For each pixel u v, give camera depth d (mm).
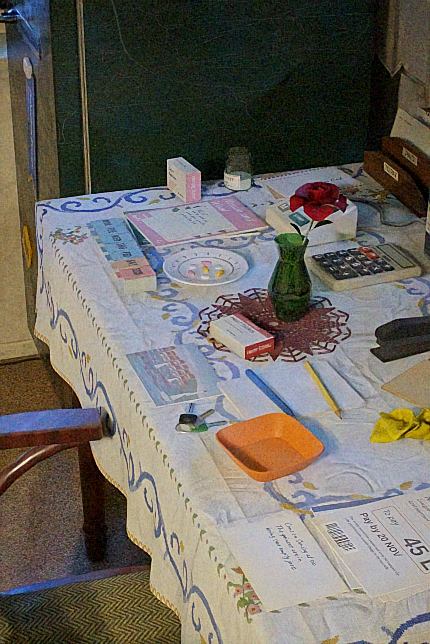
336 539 1405
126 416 1730
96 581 1814
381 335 1755
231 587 1356
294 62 2515
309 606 1319
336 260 2013
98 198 2291
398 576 1349
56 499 2785
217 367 1756
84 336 1947
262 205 2266
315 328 1856
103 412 1843
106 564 2588
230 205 2243
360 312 1903
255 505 1475
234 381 1708
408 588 1336
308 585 1345
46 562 2592
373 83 2979
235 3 2419
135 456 1688
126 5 2353
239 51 2467
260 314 1890
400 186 2267
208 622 1426
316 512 1451
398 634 1283
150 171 2524
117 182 2512
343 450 1576
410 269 1997
